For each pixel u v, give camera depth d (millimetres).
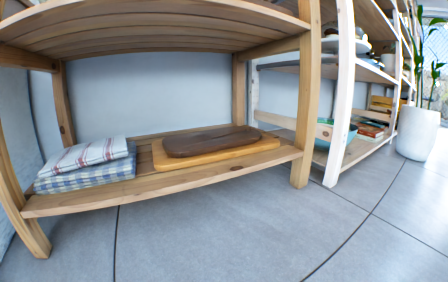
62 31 211
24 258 159
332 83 1163
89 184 279
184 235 336
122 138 414
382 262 208
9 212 142
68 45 294
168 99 674
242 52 653
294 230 339
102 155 289
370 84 1478
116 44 402
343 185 487
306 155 459
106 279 207
